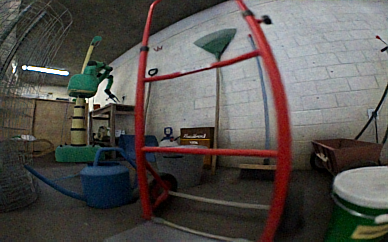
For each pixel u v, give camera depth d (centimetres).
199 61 142.9
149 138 148.0
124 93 229.5
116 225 31.8
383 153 41.8
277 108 23.8
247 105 111.1
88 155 133.4
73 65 275.5
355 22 44.4
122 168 53.3
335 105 70.1
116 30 179.9
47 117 178.8
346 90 64.3
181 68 157.3
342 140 58.8
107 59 274.2
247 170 80.7
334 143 62.6
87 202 42.0
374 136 49.1
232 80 120.0
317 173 65.5
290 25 84.8
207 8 140.4
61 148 119.7
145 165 41.7
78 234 22.6
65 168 94.7
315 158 69.4
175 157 67.6
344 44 59.0
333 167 37.1
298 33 82.0
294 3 76.0
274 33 95.1
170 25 180.0
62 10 104.1
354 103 60.7
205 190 65.9
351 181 16.7
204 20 142.3
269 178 70.2
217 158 118.0
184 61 155.5
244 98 112.9
